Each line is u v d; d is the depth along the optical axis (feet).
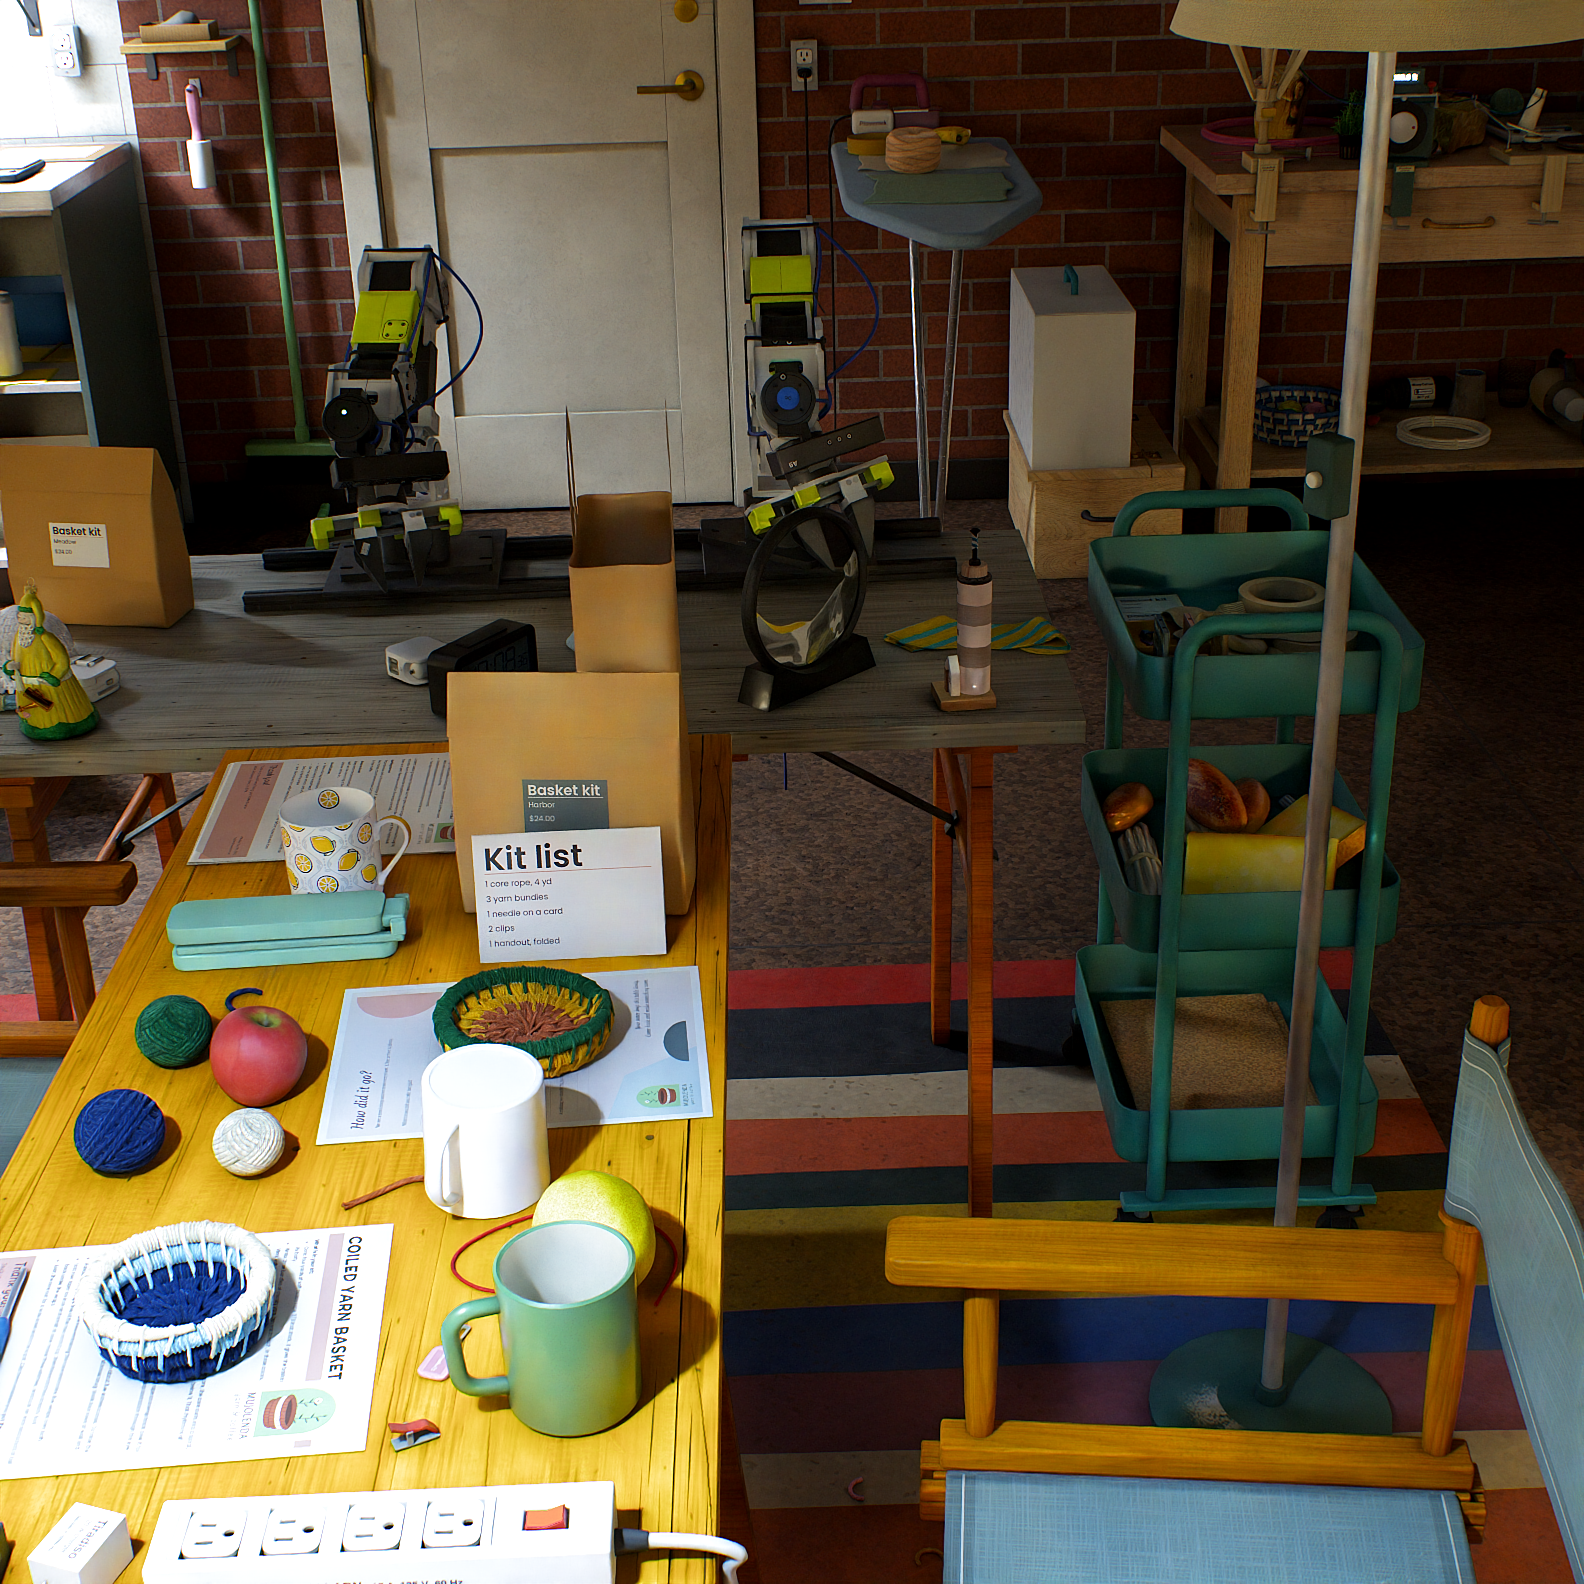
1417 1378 7.887
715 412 17.058
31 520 8.236
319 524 7.822
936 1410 7.809
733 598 8.442
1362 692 7.649
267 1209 4.820
